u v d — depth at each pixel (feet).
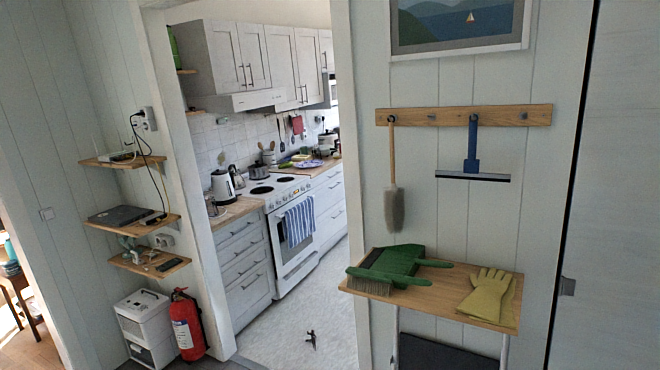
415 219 4.212
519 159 3.444
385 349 5.133
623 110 2.936
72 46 6.373
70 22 6.313
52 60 6.134
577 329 3.698
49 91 6.138
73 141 6.523
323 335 8.004
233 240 7.634
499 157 3.528
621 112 2.946
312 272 10.555
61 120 6.330
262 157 11.006
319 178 10.493
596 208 3.259
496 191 3.648
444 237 4.102
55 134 6.271
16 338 8.852
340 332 8.048
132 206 7.040
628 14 2.734
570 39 2.956
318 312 8.782
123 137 6.680
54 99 6.211
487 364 4.206
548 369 3.999
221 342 7.360
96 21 5.958
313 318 8.585
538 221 3.542
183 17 8.238
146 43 5.467
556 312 3.748
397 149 4.035
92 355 7.161
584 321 3.637
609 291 3.431
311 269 10.357
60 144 6.350
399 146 4.012
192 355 7.221
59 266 6.511
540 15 3.002
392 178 3.998
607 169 3.121
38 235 6.189
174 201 6.538
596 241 3.346
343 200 11.895
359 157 4.301
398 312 4.673
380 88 3.901
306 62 10.800
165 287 7.767
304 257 9.912
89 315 7.041
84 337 6.998
